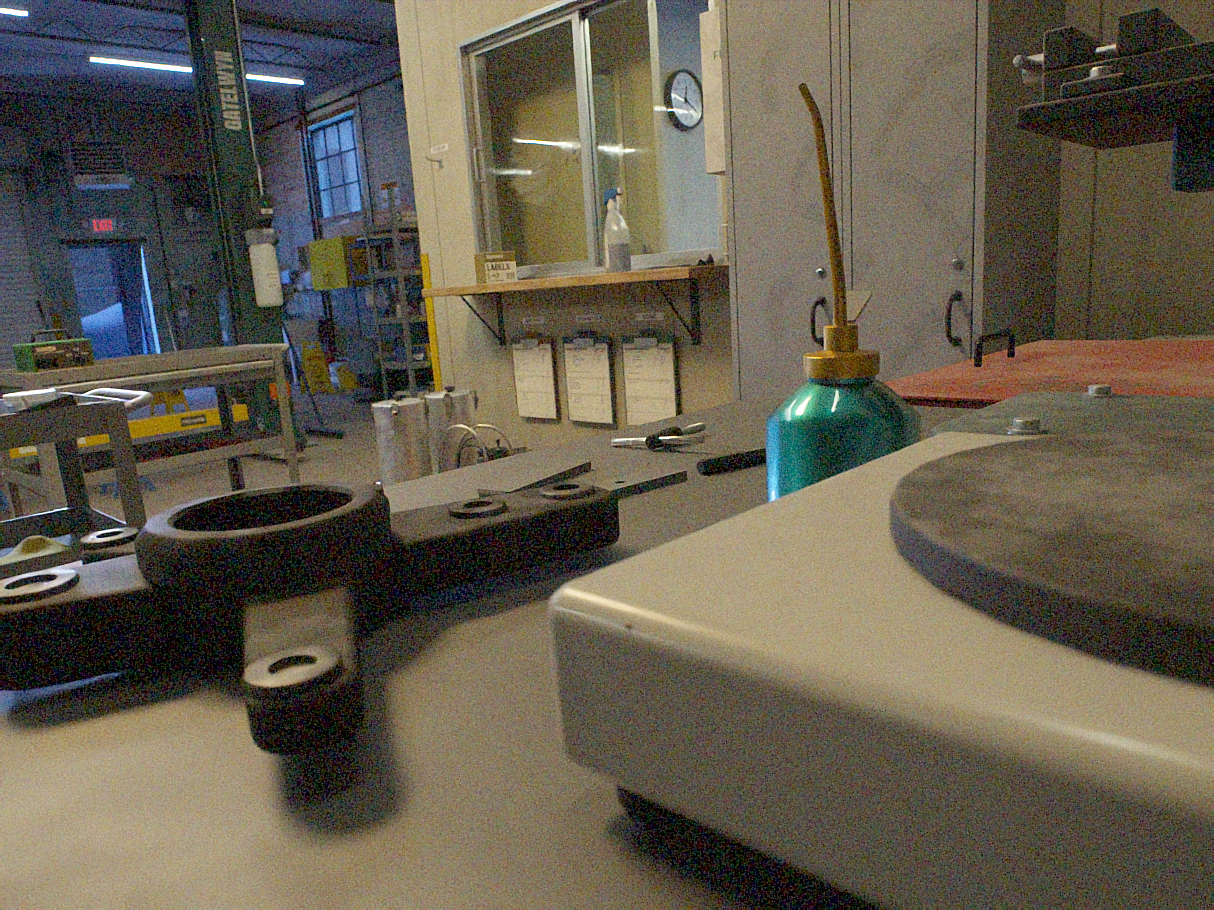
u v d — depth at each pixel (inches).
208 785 9.67
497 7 118.74
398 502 22.73
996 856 5.48
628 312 113.74
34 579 12.94
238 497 15.31
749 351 80.58
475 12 121.98
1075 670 5.81
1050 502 8.16
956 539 7.27
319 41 340.97
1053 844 5.19
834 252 16.81
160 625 12.57
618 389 117.93
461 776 9.53
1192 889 4.68
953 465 9.93
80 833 8.88
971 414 22.63
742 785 6.91
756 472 23.30
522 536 15.51
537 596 15.02
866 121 68.19
